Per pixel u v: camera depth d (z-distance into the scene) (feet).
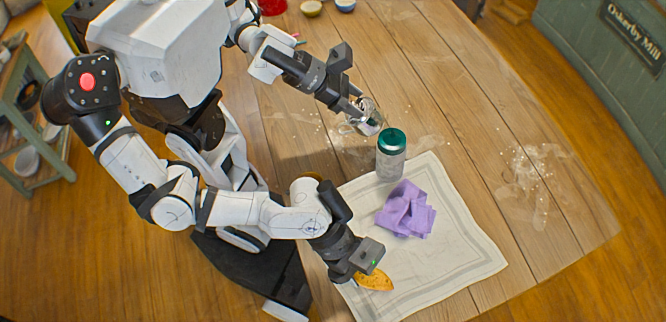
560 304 4.858
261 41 2.932
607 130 6.669
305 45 4.552
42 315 5.027
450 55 4.315
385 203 3.280
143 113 2.921
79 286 5.434
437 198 3.276
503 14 8.769
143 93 2.022
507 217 3.111
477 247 2.981
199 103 2.536
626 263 5.022
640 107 5.957
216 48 2.402
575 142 6.564
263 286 4.933
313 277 2.947
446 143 3.604
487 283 2.794
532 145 3.521
